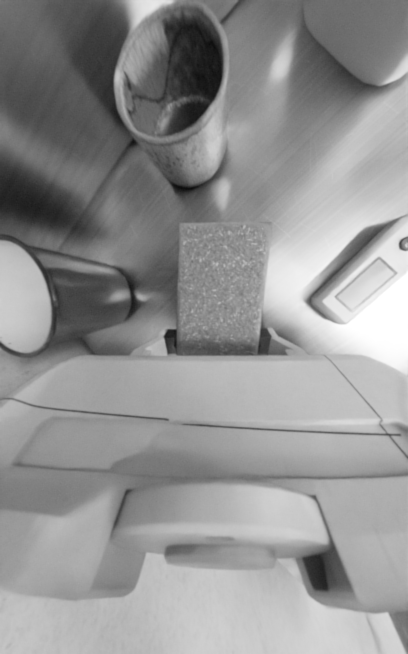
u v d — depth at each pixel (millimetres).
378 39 101
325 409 58
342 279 119
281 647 160
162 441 52
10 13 65
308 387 67
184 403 62
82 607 98
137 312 176
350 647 218
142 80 100
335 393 64
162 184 148
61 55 84
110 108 117
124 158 150
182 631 121
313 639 190
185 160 104
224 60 79
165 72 102
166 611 123
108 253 171
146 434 54
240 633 146
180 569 149
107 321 147
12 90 83
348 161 118
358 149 116
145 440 52
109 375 76
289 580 226
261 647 149
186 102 119
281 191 130
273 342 117
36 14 69
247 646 142
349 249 128
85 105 107
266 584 198
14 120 92
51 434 54
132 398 64
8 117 89
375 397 61
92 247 173
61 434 54
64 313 102
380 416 55
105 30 87
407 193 114
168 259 159
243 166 132
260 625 162
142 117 111
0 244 99
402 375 71
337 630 224
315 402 61
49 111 99
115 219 162
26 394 63
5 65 75
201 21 78
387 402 59
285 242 136
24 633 77
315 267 135
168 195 148
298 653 167
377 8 98
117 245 167
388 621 329
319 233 130
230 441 51
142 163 148
